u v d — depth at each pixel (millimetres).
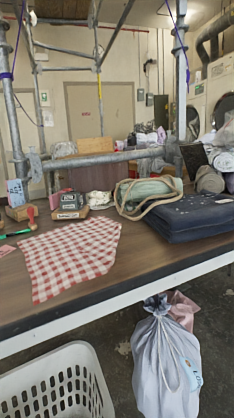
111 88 5216
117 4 4292
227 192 903
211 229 528
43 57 4480
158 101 5738
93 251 523
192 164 1185
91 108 5115
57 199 958
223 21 4334
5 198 4741
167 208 635
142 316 1371
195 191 966
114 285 397
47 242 606
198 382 745
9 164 4660
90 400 860
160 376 768
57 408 873
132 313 1403
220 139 1010
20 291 407
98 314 409
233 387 942
